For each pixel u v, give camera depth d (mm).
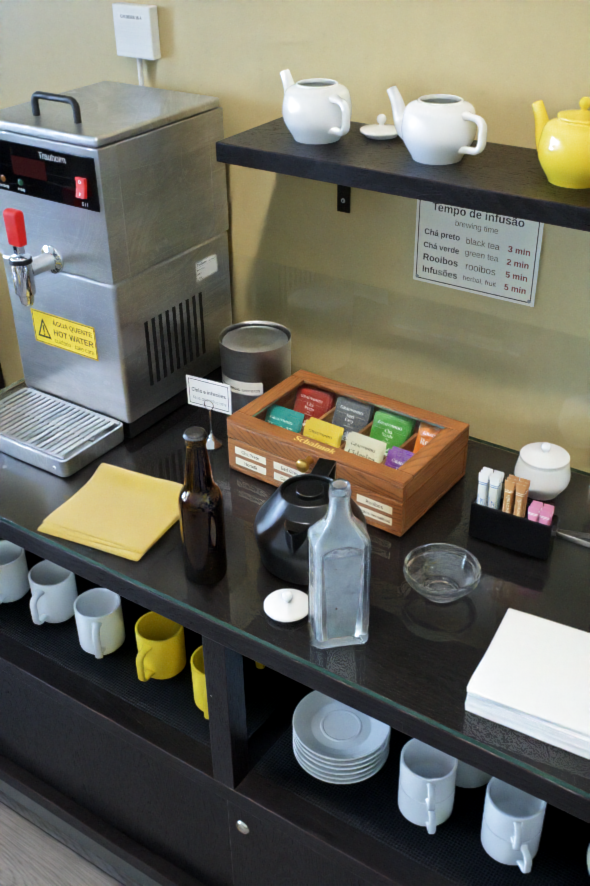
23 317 1733
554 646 1224
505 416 1660
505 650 1218
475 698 1168
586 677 1179
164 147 1571
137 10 1688
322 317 1788
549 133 1247
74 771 1877
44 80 1916
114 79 1815
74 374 1723
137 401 1697
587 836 1444
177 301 1710
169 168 1595
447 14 1411
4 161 1574
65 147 1487
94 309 1615
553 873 1394
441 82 1461
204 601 1370
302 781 1534
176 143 1591
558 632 1245
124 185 1520
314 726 1547
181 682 1716
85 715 1692
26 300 1585
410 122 1342
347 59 1531
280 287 1812
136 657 1656
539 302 1531
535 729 1141
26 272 1558
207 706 1585
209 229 1726
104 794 1848
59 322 1681
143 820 1804
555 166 1252
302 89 1428
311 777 1541
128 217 1548
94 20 1780
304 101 1419
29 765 1982
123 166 1507
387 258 1652
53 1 1814
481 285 1570
